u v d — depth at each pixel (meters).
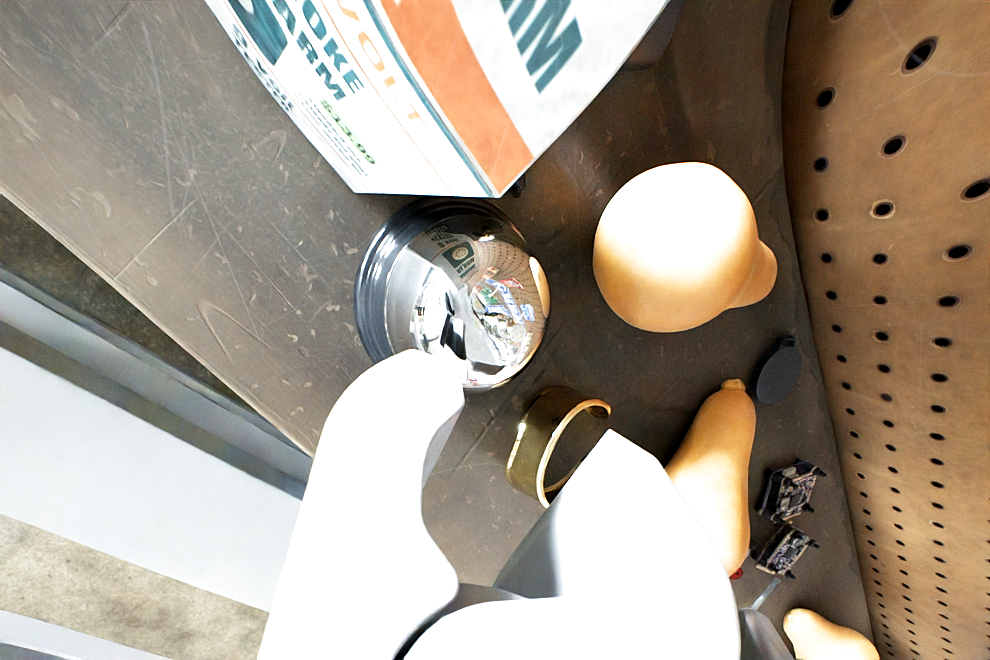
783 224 0.294
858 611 0.584
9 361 0.662
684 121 0.245
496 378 0.220
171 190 0.188
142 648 1.297
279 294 0.218
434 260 0.197
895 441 0.364
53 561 1.116
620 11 0.108
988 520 0.365
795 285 0.319
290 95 0.168
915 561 0.454
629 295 0.229
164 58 0.174
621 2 0.107
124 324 0.961
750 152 0.265
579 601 0.085
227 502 0.862
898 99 0.239
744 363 0.334
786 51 0.252
